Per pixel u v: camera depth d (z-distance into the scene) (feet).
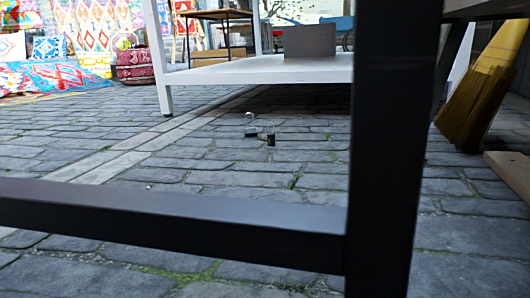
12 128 5.192
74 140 4.319
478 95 3.073
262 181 2.761
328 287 1.552
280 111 5.400
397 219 0.739
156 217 0.944
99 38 11.967
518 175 2.397
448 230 1.932
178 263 1.771
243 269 1.695
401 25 0.597
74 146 4.051
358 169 0.721
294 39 7.657
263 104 6.101
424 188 2.477
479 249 1.753
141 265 1.780
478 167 2.821
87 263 1.811
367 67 0.640
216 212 0.932
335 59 6.501
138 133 4.535
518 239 1.821
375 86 0.648
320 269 0.850
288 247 0.852
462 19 2.521
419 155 0.674
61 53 11.422
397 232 0.751
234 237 0.890
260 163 3.157
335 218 0.868
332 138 3.846
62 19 12.071
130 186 2.784
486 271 1.590
